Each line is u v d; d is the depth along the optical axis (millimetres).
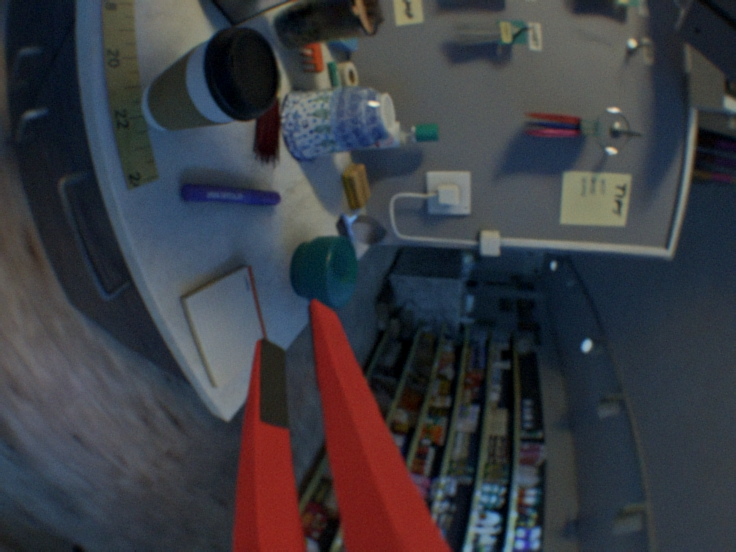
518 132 455
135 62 149
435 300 3594
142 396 841
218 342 256
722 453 449
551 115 378
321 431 2245
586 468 1744
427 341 3500
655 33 255
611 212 444
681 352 992
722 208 725
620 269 1924
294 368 1869
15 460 308
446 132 502
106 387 703
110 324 384
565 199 472
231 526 1155
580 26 319
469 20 389
